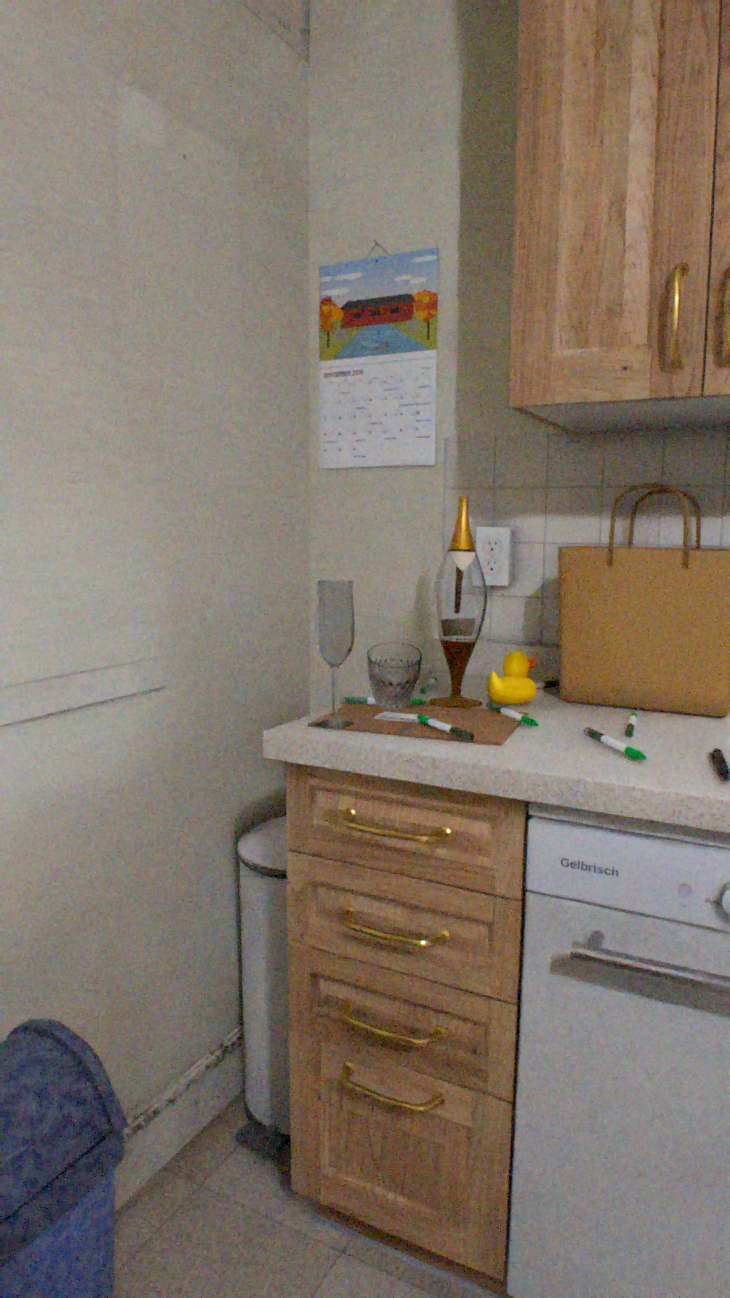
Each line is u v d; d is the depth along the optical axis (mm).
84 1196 996
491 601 1678
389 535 1772
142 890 1465
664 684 1342
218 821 1648
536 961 1077
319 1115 1306
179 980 1577
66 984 1320
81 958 1346
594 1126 1069
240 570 1648
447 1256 1226
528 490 1612
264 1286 1294
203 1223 1416
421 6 1582
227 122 1497
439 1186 1216
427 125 1610
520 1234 1144
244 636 1677
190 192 1427
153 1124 1514
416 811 1156
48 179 1164
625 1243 1069
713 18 1059
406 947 1187
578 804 996
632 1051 1030
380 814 1178
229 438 1582
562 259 1199
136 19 1280
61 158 1180
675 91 1094
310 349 1801
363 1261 1343
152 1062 1523
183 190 1411
